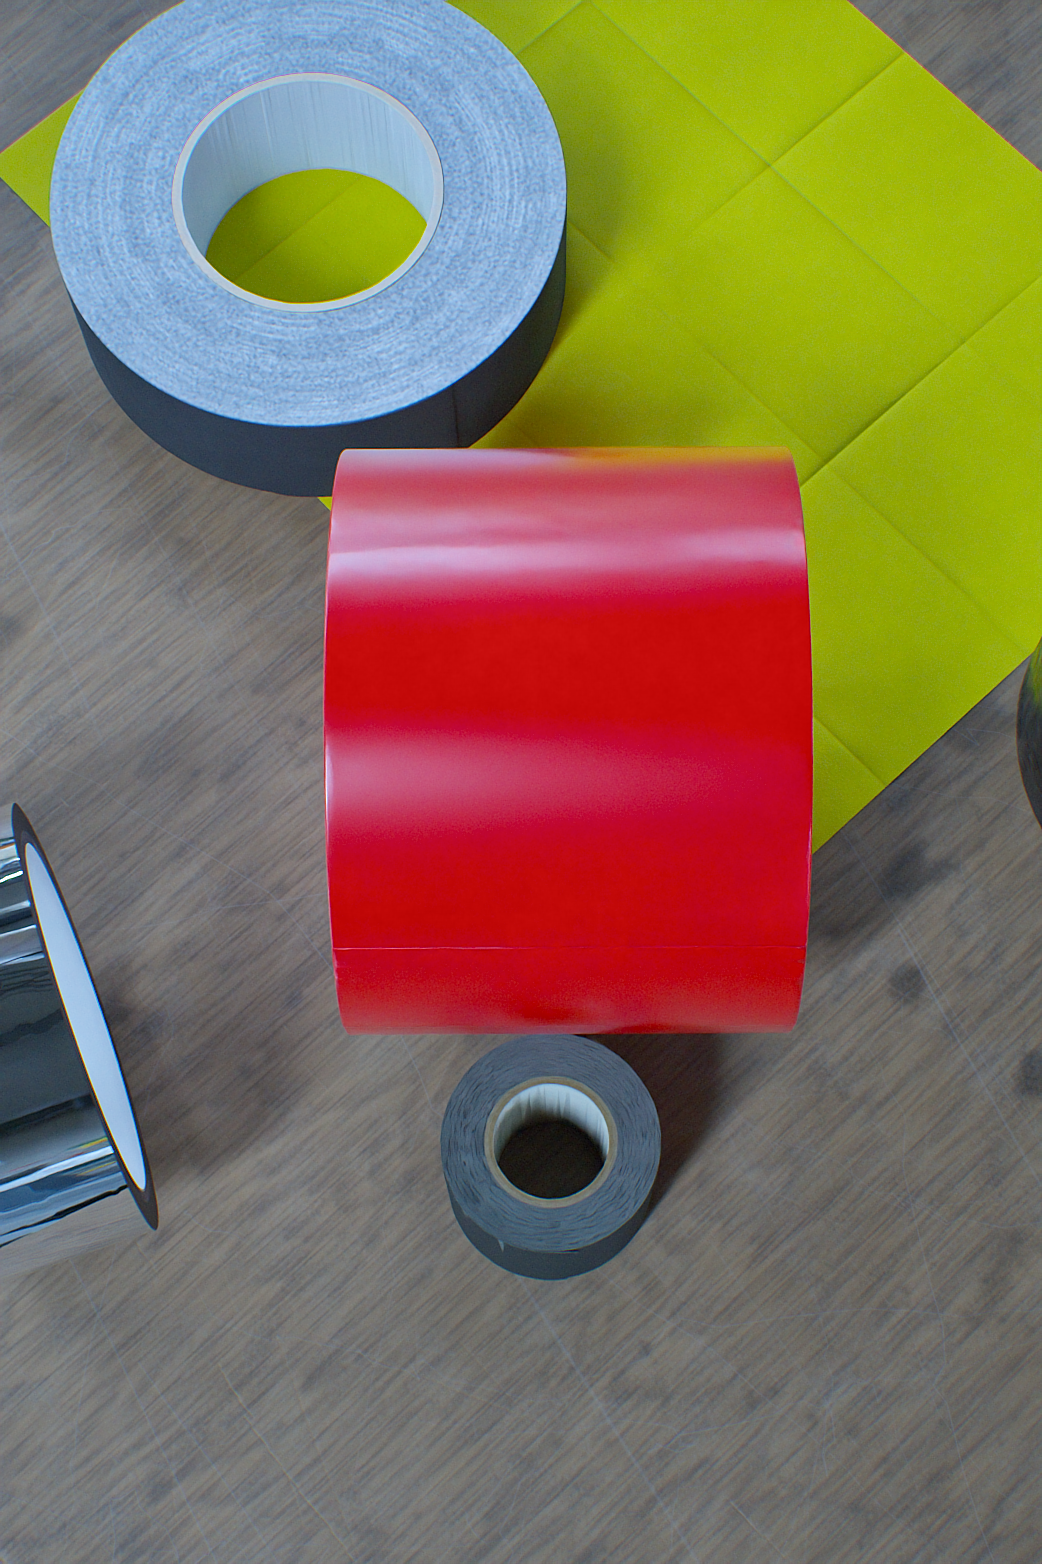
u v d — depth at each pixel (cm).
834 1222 63.7
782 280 71.4
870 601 68.5
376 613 54.2
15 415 70.4
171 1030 65.3
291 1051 65.1
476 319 66.4
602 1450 62.2
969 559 68.9
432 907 54.8
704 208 72.1
